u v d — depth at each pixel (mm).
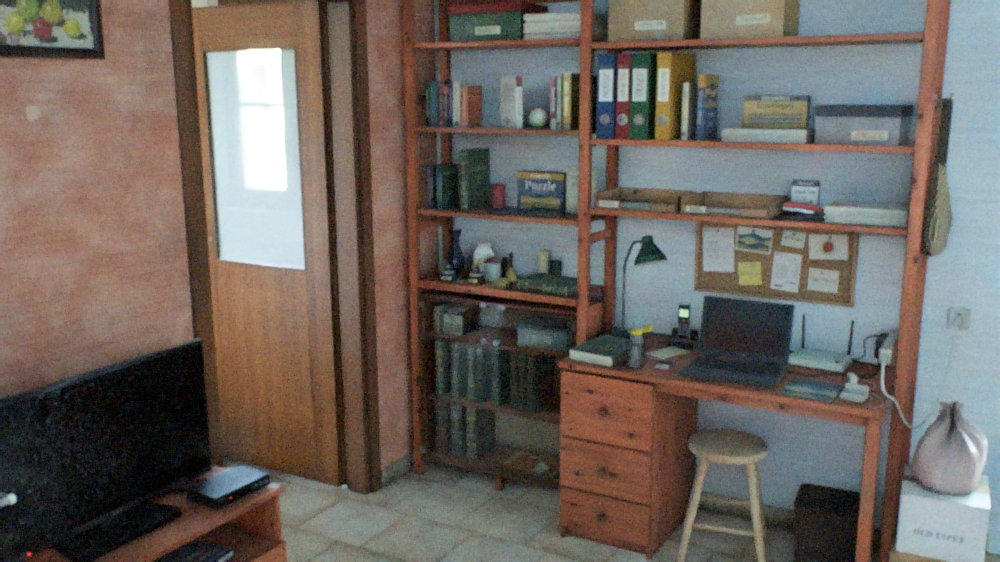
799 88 3442
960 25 3142
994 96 3129
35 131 2573
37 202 2599
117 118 2797
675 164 3735
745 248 3642
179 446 2817
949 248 3282
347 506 3979
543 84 3967
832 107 3139
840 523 3294
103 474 2580
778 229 3565
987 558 3394
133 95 2838
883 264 3403
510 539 3679
